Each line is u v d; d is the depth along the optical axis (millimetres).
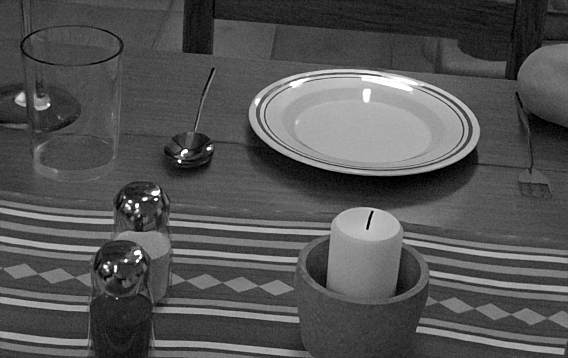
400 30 1468
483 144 1047
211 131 1038
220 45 3061
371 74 1113
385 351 758
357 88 1098
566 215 954
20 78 1103
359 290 752
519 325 825
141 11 3217
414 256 781
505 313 836
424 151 1015
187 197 944
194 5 1464
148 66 1140
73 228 894
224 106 1079
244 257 875
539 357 796
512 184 990
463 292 854
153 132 1030
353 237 740
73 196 935
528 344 808
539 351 802
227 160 997
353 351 755
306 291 752
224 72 1139
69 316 804
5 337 782
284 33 3147
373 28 1469
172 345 785
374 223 761
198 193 950
